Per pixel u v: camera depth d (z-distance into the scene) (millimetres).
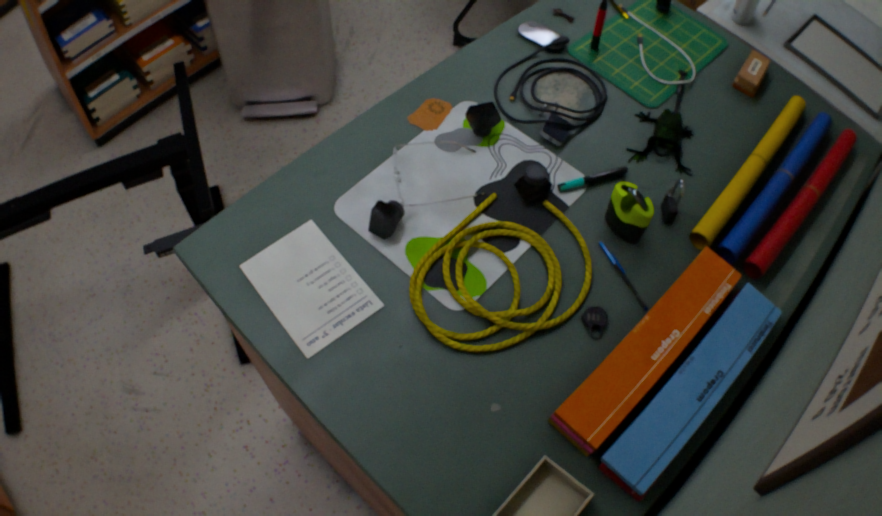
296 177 1168
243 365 1960
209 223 1113
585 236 1107
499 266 1071
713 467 787
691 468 948
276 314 1019
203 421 1856
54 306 2045
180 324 2028
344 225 1113
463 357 987
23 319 2010
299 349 990
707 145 1227
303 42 2256
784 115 1231
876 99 1394
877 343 425
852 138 1207
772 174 1192
